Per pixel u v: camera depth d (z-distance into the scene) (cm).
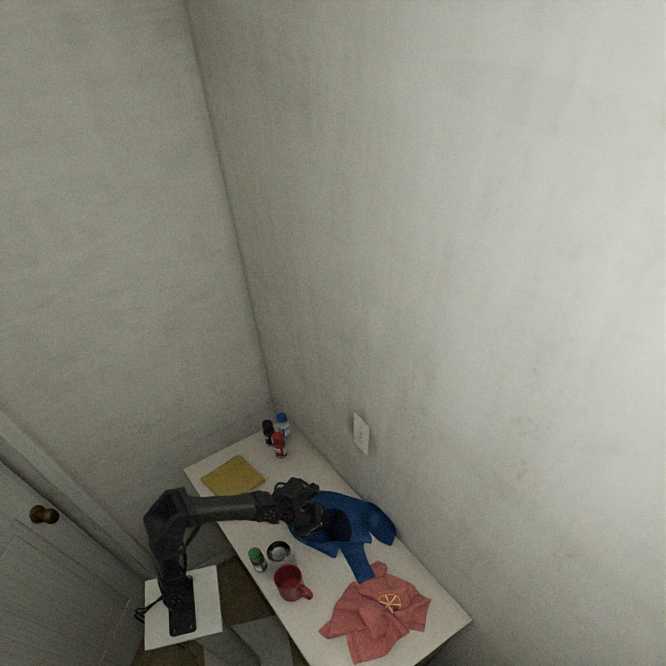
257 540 126.2
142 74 78.7
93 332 105.6
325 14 52.3
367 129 56.1
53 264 91.2
